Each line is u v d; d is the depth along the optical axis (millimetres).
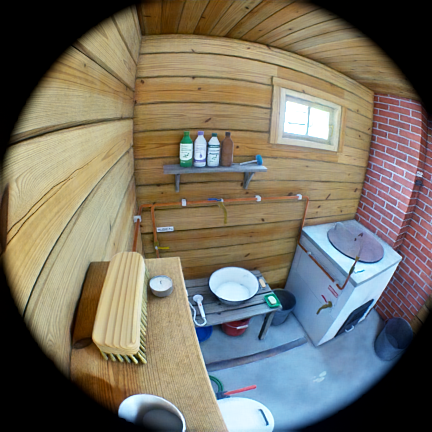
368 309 1525
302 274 1718
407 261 1370
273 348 1483
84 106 314
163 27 711
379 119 1373
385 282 1365
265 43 960
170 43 865
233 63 1023
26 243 147
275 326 1710
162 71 944
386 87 1007
